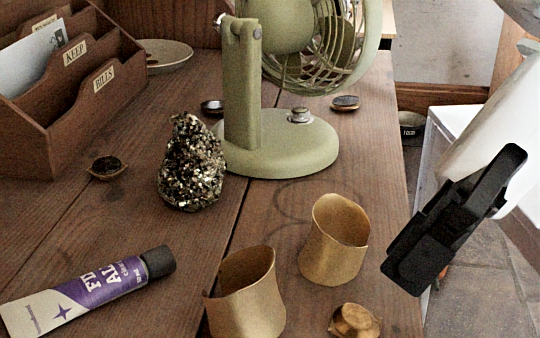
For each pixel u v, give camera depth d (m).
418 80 2.838
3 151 0.632
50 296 0.458
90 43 0.762
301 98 0.846
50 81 0.675
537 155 0.358
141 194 0.618
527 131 0.357
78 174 0.654
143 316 0.461
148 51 1.013
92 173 0.638
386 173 0.658
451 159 0.373
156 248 0.492
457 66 2.780
